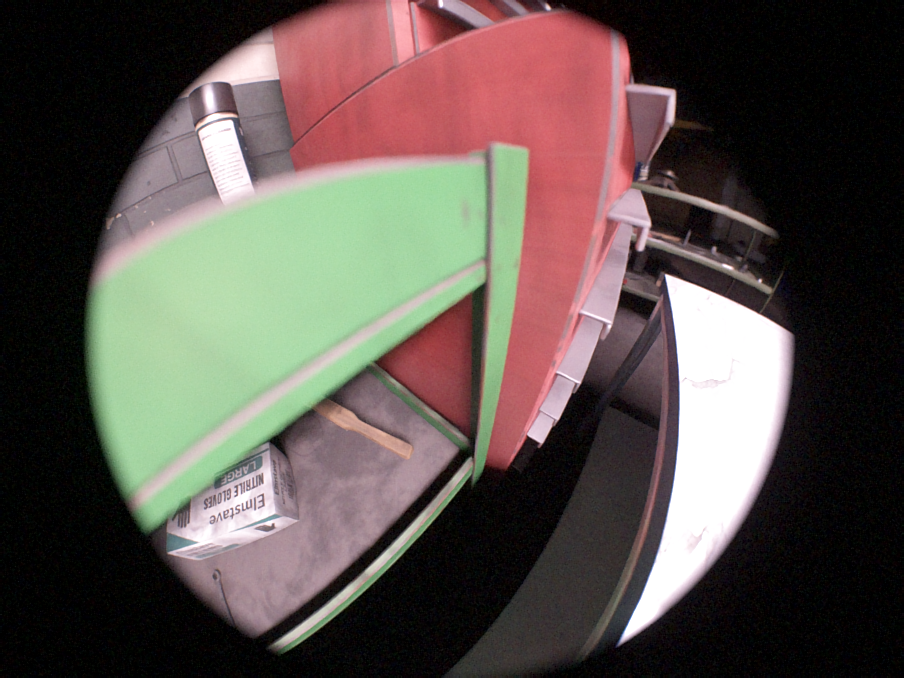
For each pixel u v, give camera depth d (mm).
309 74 159
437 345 278
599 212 92
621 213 112
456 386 305
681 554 75
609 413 622
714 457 114
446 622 391
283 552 227
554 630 244
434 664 294
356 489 308
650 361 1017
